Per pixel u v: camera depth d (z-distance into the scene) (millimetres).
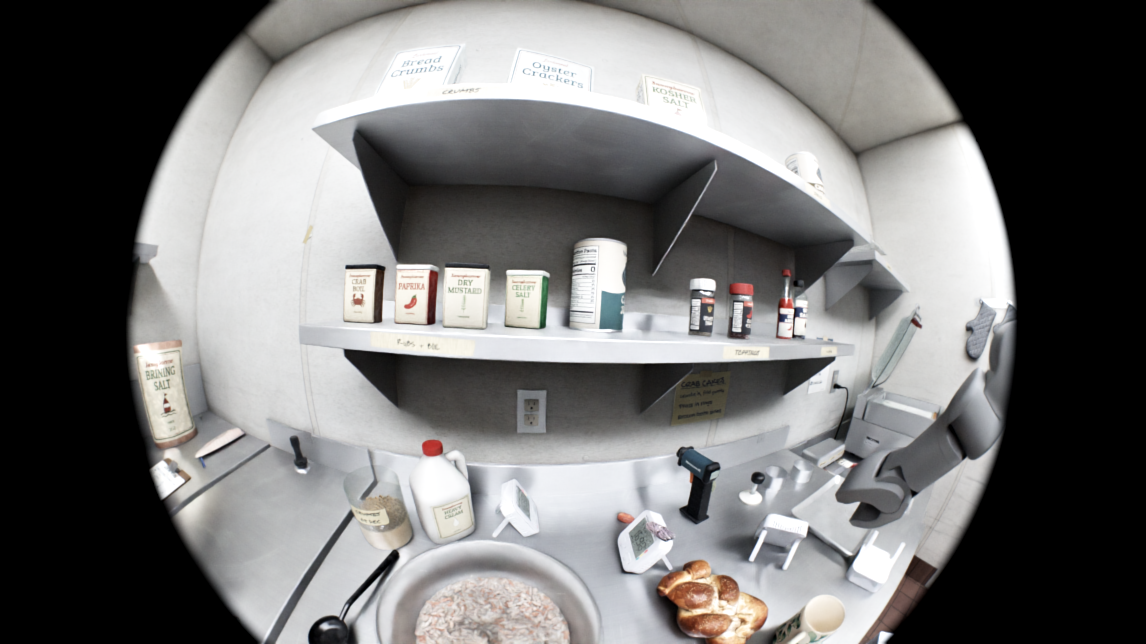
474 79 504
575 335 401
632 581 337
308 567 179
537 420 604
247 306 420
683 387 669
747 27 441
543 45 521
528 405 597
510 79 329
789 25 315
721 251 664
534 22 500
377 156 344
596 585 332
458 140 353
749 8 335
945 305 403
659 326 637
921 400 496
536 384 605
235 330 408
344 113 214
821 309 780
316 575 174
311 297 482
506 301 474
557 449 627
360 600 179
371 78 432
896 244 725
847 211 813
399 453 553
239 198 357
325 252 482
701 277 657
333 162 454
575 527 499
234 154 298
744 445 725
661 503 580
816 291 766
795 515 393
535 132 347
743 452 728
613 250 474
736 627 166
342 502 396
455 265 384
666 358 390
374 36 387
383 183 393
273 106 323
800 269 698
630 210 610
